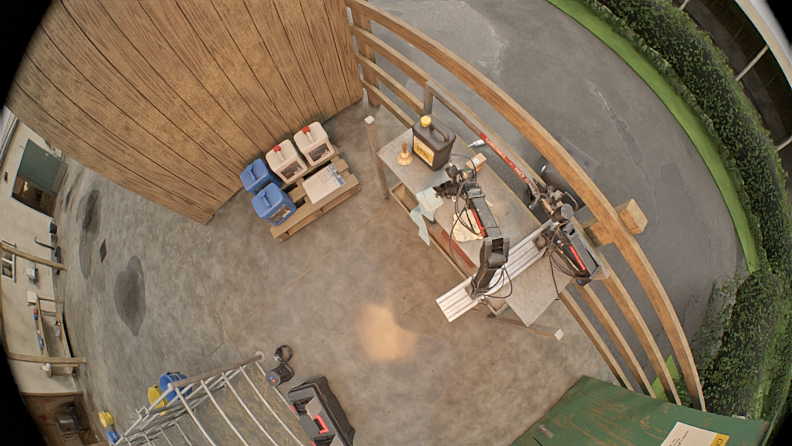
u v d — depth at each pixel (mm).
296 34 1323
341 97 2156
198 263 1987
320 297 1938
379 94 2002
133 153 993
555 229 996
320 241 2044
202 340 1812
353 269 1992
